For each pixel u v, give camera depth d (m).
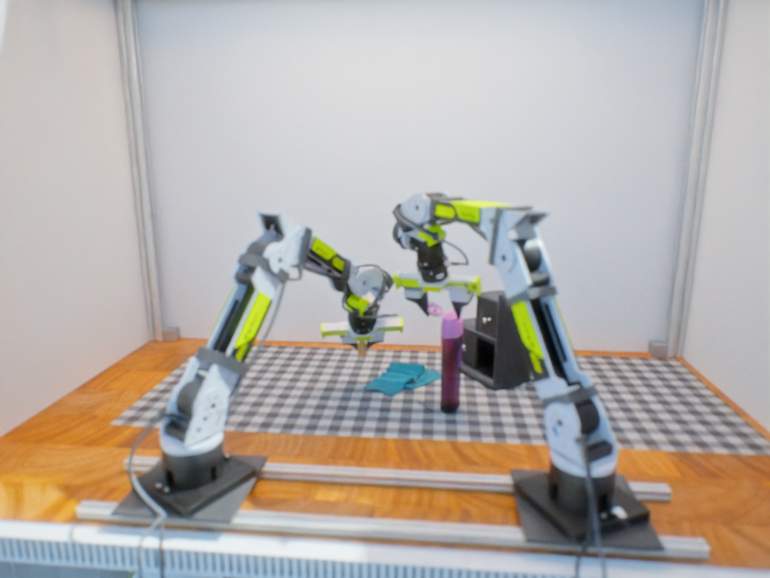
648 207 1.528
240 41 1.536
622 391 1.352
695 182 1.472
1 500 0.936
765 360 1.176
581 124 1.497
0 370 1.142
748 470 1.018
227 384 0.929
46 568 1.489
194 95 1.582
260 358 1.576
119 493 0.954
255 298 0.951
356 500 0.933
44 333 1.267
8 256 1.156
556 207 1.552
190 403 0.893
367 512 0.902
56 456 1.071
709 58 1.395
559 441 0.851
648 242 1.548
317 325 1.701
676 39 1.428
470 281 1.126
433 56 1.495
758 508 0.909
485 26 1.466
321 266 1.162
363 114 1.548
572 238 1.567
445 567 0.788
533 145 1.521
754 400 1.213
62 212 1.318
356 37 1.504
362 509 0.909
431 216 1.053
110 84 1.498
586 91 1.477
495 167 1.544
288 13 1.508
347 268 1.124
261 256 0.961
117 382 1.416
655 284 1.572
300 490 0.961
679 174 1.501
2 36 1.128
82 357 1.405
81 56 1.375
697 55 1.432
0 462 1.051
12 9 1.153
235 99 1.573
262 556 0.818
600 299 1.597
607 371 1.476
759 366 1.197
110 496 0.946
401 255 1.626
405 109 1.533
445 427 1.178
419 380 1.409
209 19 1.532
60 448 1.100
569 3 1.434
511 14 1.453
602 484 0.820
